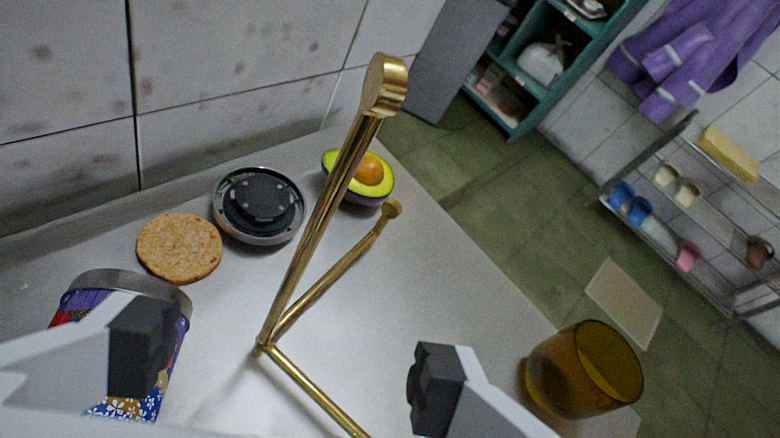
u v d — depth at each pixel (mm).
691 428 1482
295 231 403
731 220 1883
